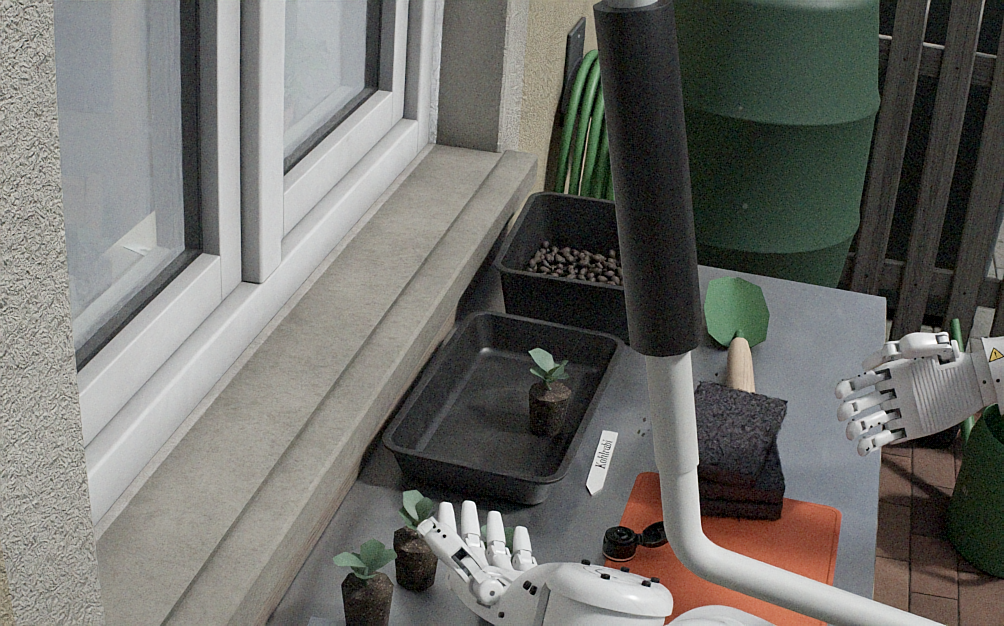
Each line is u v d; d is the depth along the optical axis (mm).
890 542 2815
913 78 3018
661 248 467
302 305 1499
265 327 1450
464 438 1456
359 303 1512
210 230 1342
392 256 1618
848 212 2708
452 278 1599
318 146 1619
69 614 887
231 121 1316
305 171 1550
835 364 1659
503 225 1809
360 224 1690
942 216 3143
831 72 2518
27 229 761
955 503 2811
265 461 1237
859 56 2548
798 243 2654
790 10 2456
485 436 1462
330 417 1322
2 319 751
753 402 1451
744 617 875
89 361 1158
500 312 1616
